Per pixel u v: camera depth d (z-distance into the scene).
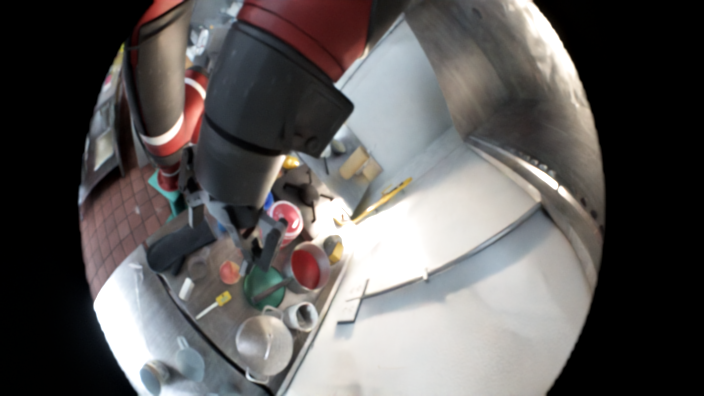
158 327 0.217
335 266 0.903
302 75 0.065
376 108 1.428
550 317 0.065
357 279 0.673
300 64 0.060
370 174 1.732
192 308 0.353
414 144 1.441
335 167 1.421
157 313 0.239
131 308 0.151
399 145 1.506
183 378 0.187
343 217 1.116
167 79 0.069
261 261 0.149
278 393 0.327
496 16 0.160
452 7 0.326
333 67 0.072
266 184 0.115
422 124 1.326
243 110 0.065
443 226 0.473
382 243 0.750
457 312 0.239
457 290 0.276
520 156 0.266
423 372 0.195
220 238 0.549
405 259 0.520
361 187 1.570
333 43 0.059
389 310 0.398
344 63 0.075
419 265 0.442
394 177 1.565
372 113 1.466
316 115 0.095
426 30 0.496
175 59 0.062
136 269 0.229
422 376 0.190
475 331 0.180
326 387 0.300
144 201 0.743
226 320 0.422
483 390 0.090
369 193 1.875
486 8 0.169
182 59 0.074
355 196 1.413
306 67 0.063
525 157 0.241
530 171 0.214
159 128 0.108
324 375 0.343
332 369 0.348
